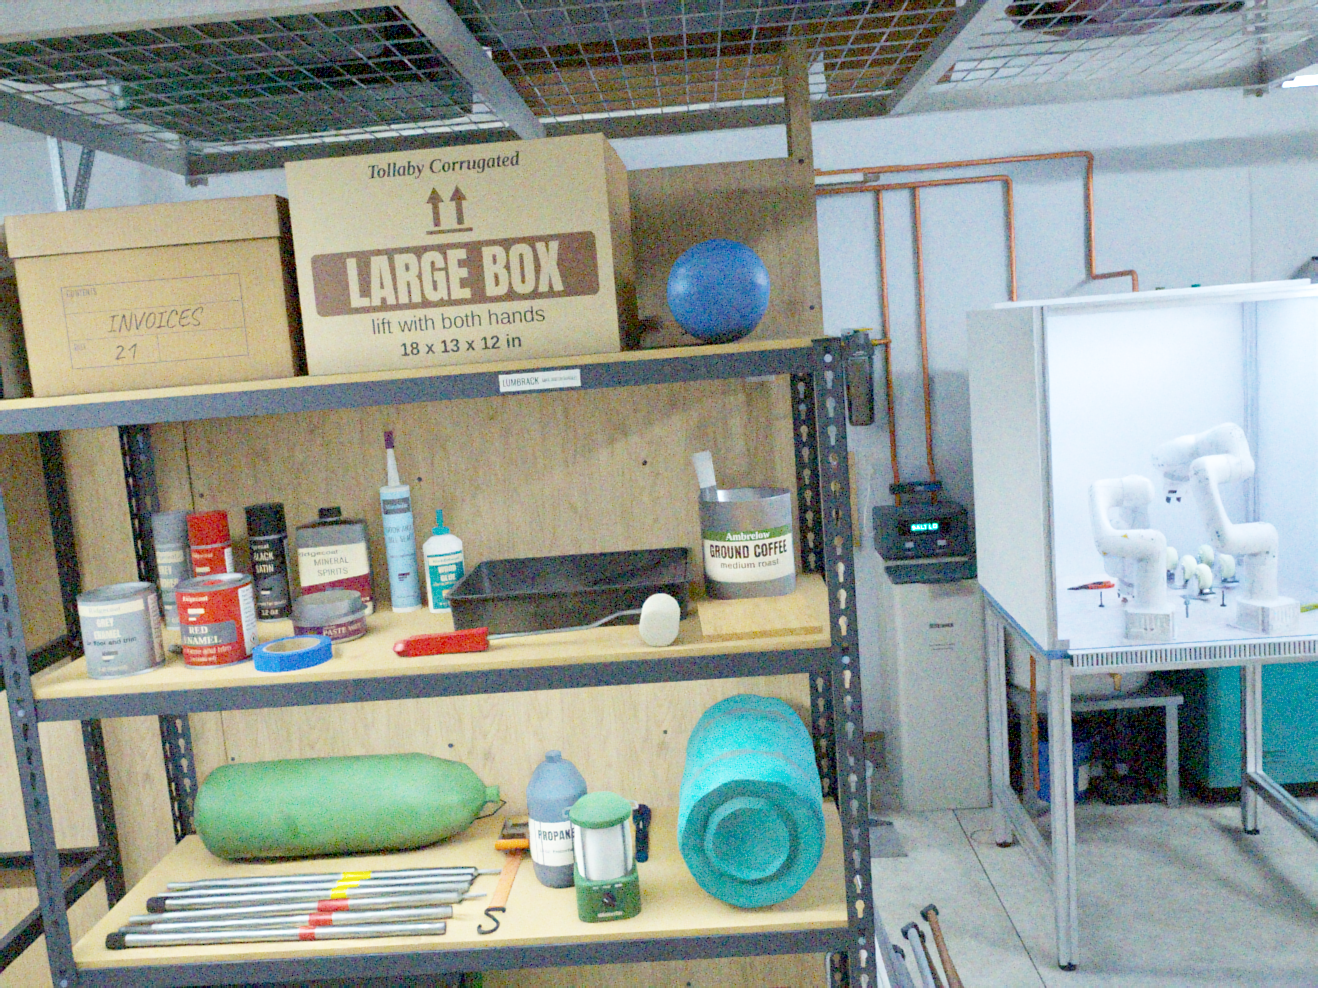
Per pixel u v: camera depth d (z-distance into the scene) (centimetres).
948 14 222.8
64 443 209.5
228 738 215.8
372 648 175.8
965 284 445.0
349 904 180.5
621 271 171.1
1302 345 338.1
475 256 161.5
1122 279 442.8
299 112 224.0
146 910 186.4
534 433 206.4
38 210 453.2
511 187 159.9
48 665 198.5
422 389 158.2
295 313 169.2
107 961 171.5
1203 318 370.4
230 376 166.3
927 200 441.3
